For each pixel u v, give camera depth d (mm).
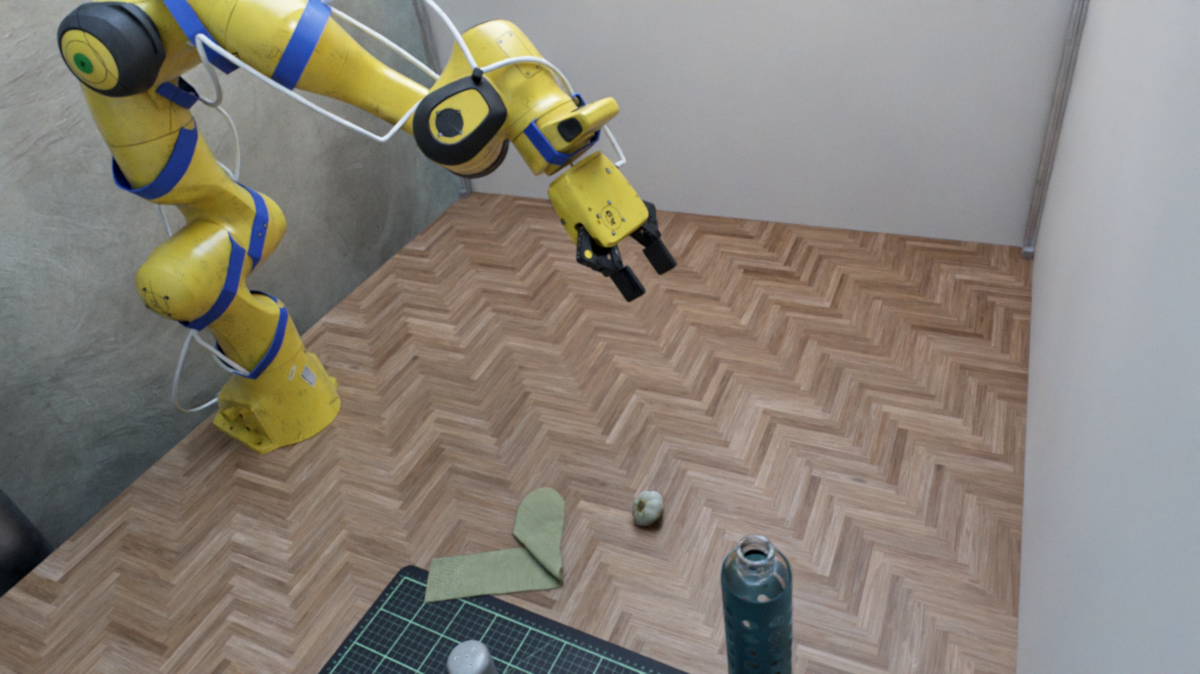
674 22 1491
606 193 917
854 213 1575
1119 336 591
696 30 1483
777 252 1566
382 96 978
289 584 1056
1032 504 923
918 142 1438
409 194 1962
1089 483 615
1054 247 1123
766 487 1088
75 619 1054
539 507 1107
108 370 1326
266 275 1597
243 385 1240
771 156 1575
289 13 857
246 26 848
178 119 1012
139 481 1258
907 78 1379
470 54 863
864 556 980
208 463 1272
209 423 1354
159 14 868
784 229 1633
